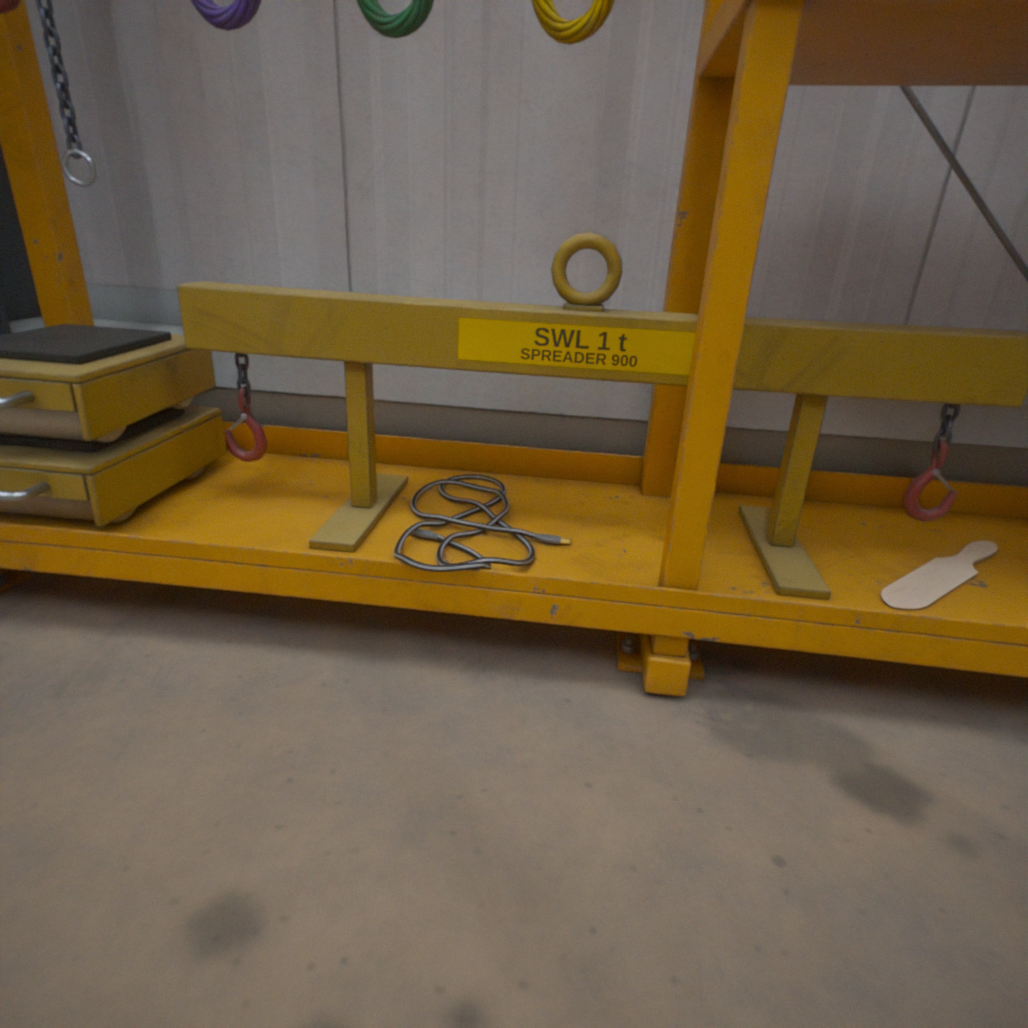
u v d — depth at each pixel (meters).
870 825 0.676
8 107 1.001
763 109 0.600
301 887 0.585
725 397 0.695
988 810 0.704
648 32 1.098
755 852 0.639
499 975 0.526
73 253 1.102
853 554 0.937
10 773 0.688
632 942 0.554
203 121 1.226
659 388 1.036
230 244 1.300
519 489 1.103
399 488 1.055
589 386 1.118
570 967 0.534
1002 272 1.167
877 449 1.106
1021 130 1.092
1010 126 1.091
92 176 0.901
